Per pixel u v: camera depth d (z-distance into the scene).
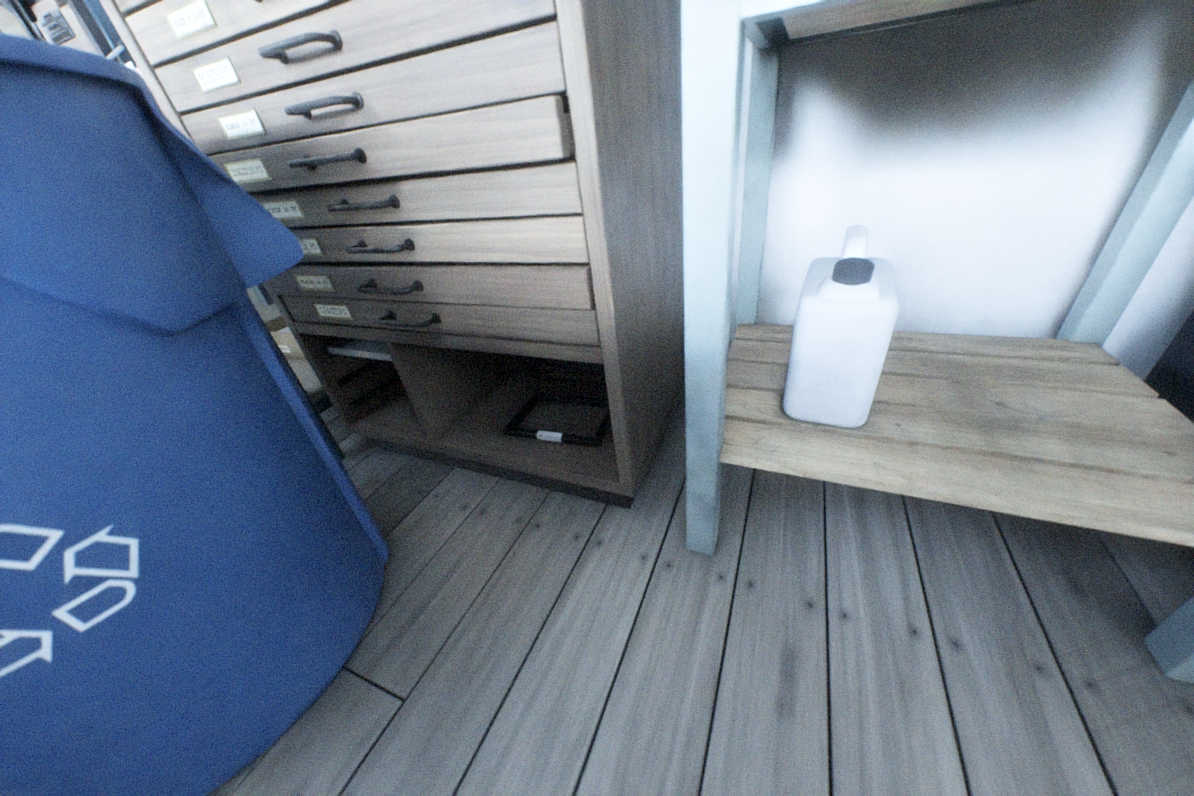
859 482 0.566
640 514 0.850
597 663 0.618
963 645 0.587
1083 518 0.478
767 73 0.749
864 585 0.675
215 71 0.614
